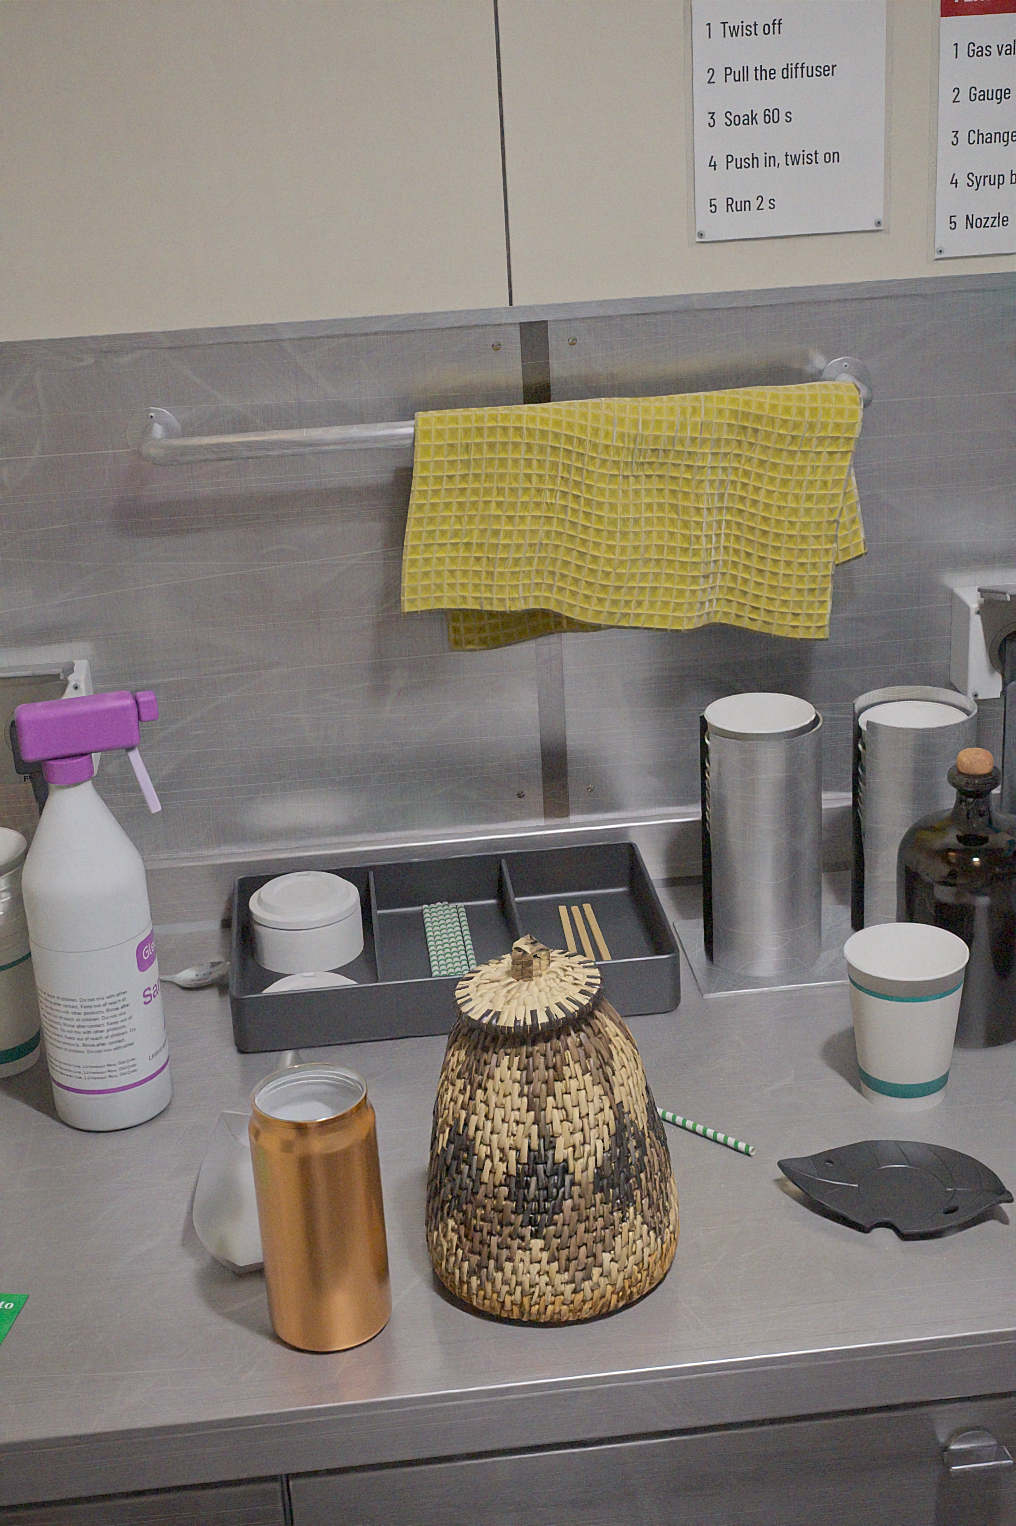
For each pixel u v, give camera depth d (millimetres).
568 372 1626
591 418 1558
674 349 1628
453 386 1620
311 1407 1156
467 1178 1209
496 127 1554
